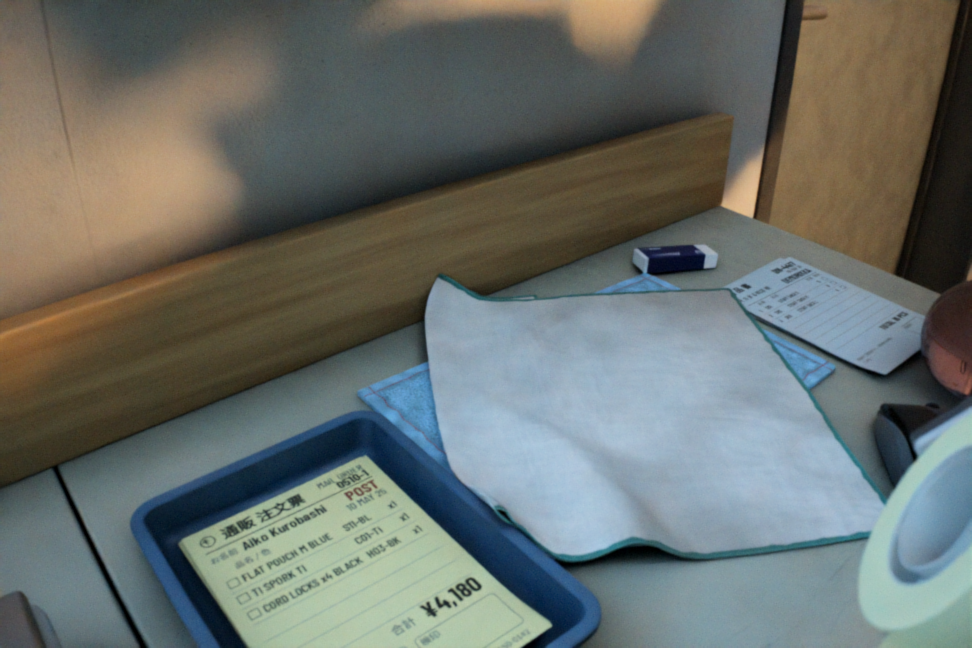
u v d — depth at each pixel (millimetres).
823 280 623
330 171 502
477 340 534
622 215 667
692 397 483
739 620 345
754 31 735
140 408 446
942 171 1498
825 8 936
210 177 450
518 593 354
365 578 351
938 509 169
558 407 471
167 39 400
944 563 147
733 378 501
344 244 496
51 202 394
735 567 373
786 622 344
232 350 473
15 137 369
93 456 432
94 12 369
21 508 393
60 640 324
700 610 351
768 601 355
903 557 162
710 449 441
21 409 397
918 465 180
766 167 840
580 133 637
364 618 332
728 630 341
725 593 359
